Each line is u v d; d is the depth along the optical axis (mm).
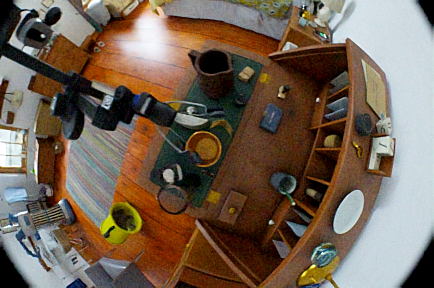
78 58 1363
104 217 1261
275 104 496
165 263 1133
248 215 455
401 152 126
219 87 402
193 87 532
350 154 191
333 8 430
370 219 157
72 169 1400
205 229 417
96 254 1197
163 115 347
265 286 168
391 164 120
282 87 484
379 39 193
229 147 493
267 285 168
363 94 199
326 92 405
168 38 1469
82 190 1339
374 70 197
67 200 1331
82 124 314
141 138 1331
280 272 172
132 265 838
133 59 1483
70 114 287
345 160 191
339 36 557
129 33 1585
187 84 536
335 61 324
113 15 1667
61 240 723
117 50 1556
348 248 153
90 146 1394
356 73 206
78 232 1275
